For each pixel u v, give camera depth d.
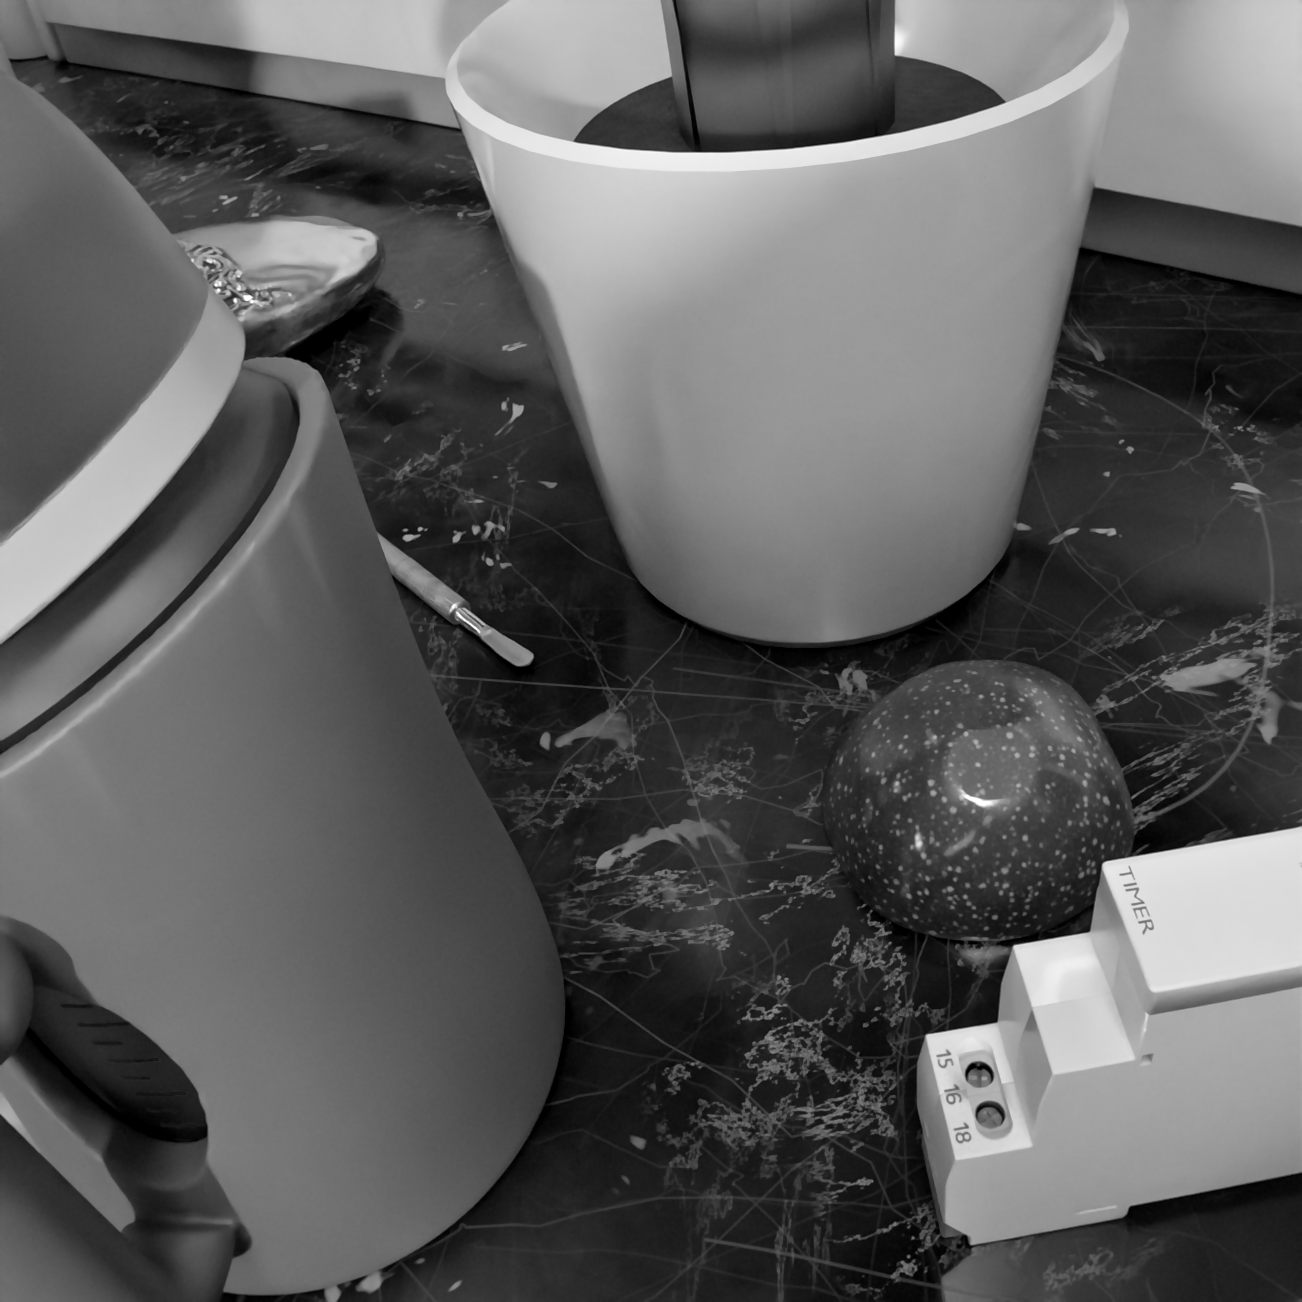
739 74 0.224
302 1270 0.178
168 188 0.505
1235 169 0.332
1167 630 0.271
